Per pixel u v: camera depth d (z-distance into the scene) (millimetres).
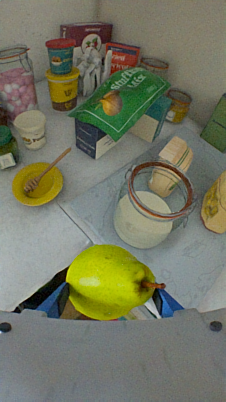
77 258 166
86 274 143
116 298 124
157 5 413
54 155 444
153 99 376
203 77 488
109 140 441
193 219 370
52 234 338
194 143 508
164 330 67
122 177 407
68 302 911
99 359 51
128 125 358
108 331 68
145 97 362
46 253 317
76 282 144
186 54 476
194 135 530
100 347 58
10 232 328
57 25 515
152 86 366
